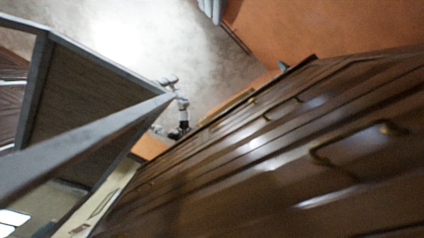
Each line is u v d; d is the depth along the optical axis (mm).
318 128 238
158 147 3055
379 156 155
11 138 1134
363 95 236
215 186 295
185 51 2237
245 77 2448
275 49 1595
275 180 212
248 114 478
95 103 505
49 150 112
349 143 186
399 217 113
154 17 2004
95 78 456
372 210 125
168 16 1995
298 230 147
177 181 415
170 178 469
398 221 112
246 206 210
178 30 2085
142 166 847
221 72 2407
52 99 499
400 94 197
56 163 106
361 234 119
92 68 439
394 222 113
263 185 219
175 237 253
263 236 163
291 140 256
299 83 420
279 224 162
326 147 203
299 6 897
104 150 633
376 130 178
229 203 233
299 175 195
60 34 384
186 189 349
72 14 1996
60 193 4381
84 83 466
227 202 237
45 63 421
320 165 188
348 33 814
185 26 2057
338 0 706
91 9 1963
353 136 191
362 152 168
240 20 1613
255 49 2016
